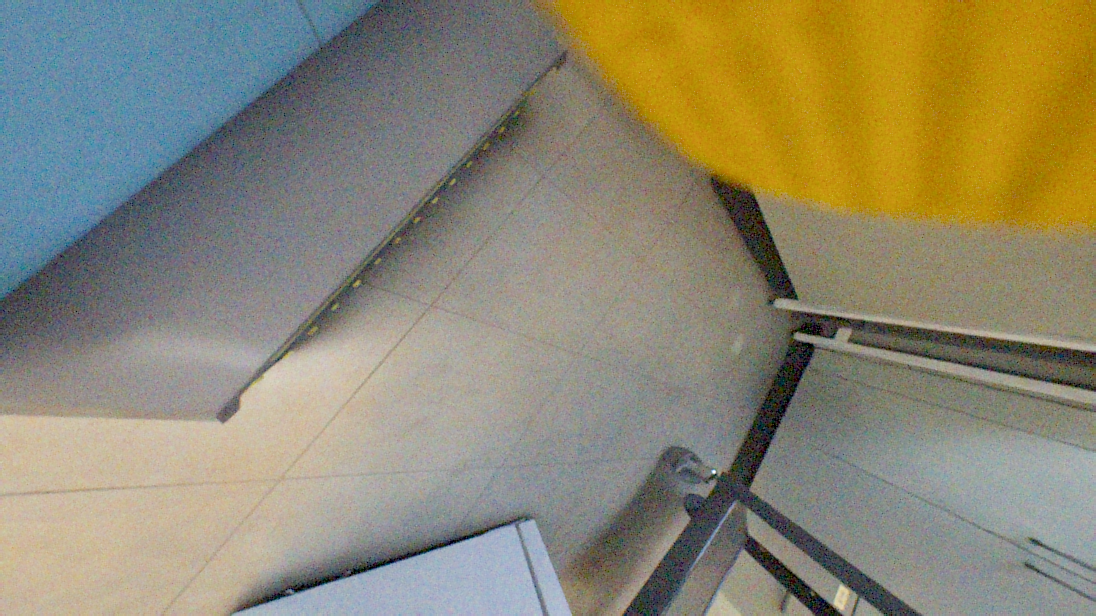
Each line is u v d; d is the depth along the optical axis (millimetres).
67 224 99
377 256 256
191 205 119
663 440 744
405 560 343
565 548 581
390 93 149
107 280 111
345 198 148
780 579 711
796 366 1289
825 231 519
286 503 269
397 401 309
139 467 208
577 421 507
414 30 149
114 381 118
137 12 76
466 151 178
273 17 105
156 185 113
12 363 103
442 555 364
